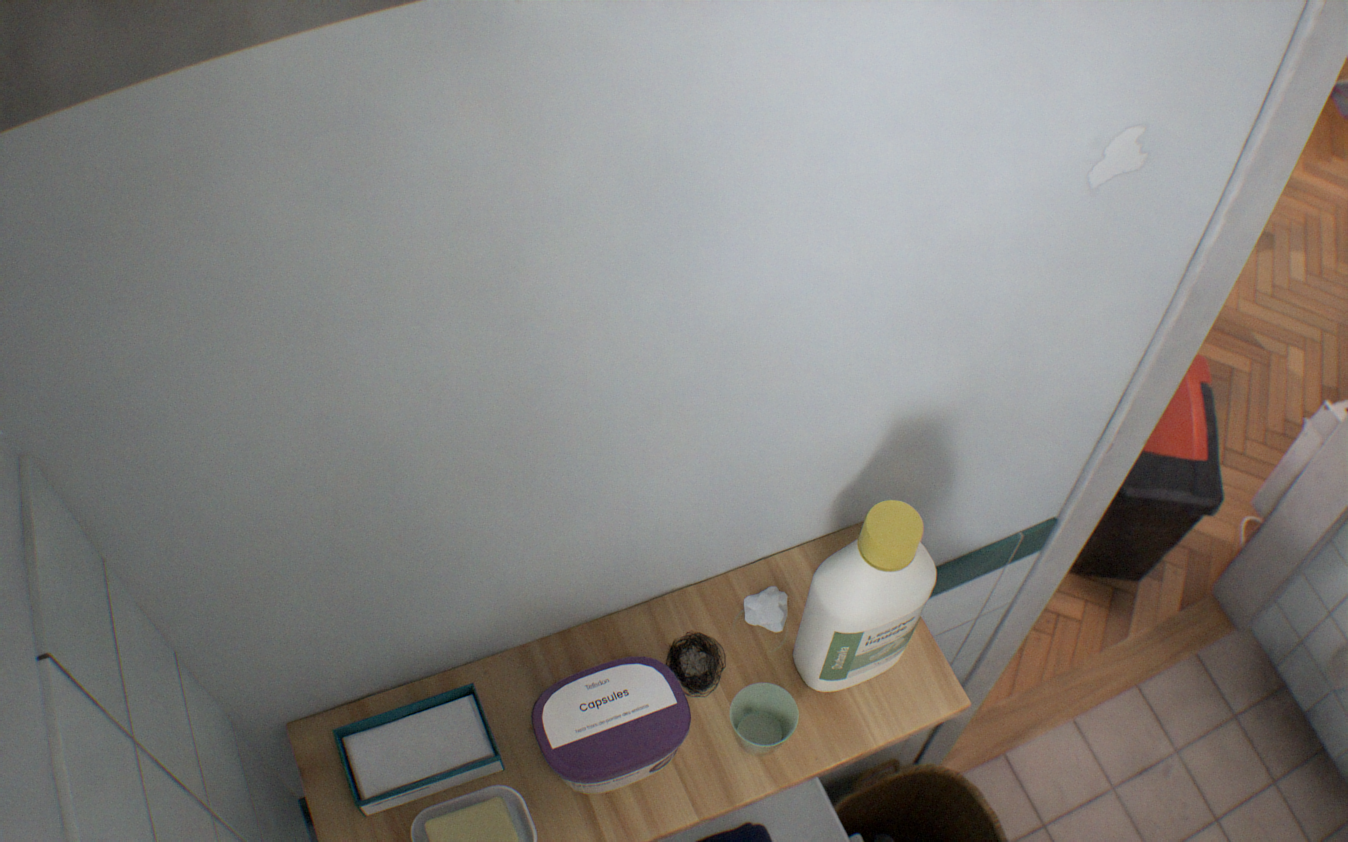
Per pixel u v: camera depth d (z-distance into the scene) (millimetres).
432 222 615
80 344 564
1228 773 2473
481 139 584
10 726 460
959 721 1965
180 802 684
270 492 733
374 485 776
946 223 813
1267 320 3354
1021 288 927
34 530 574
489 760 948
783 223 740
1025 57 703
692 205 692
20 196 477
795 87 647
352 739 960
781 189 713
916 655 1061
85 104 459
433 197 601
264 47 483
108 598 687
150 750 661
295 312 621
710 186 685
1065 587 2772
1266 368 3234
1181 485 2418
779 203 723
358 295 633
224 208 544
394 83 533
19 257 503
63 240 509
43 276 519
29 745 475
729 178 686
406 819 945
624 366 790
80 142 473
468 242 638
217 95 491
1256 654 2663
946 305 899
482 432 781
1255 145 880
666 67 597
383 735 964
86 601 634
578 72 576
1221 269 1023
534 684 1029
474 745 965
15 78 430
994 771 2480
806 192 725
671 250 716
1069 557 1493
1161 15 720
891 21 634
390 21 503
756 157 681
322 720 994
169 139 497
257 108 507
